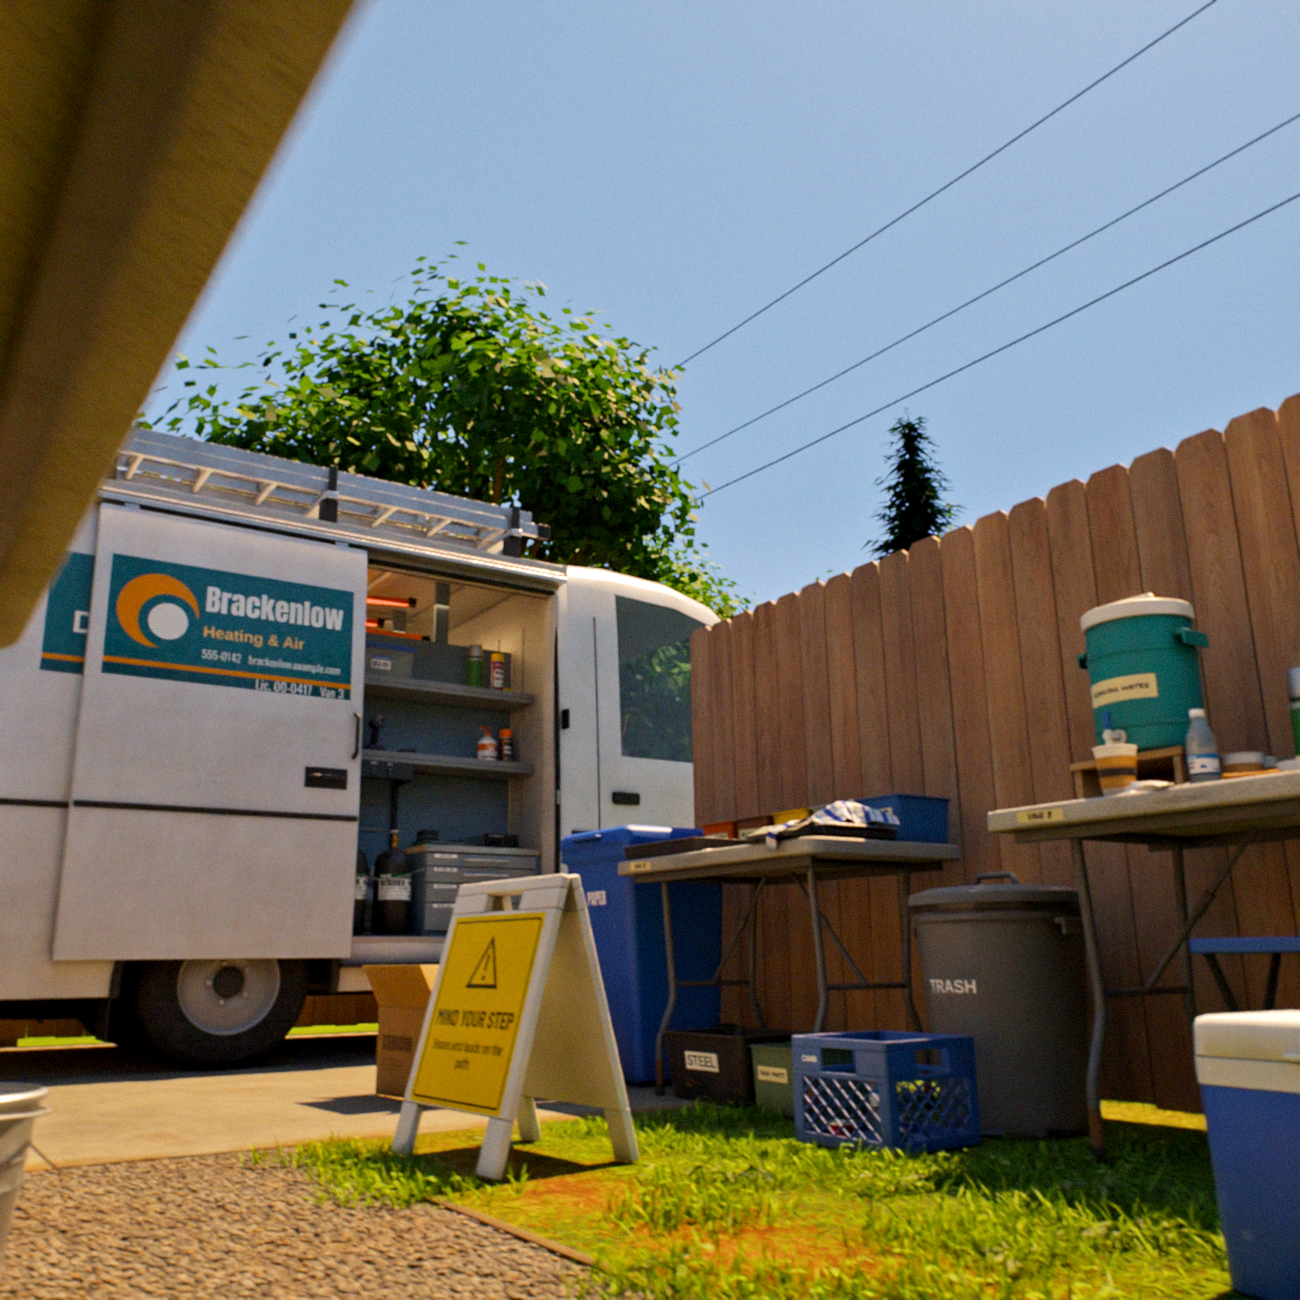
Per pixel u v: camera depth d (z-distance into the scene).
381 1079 3.809
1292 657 2.896
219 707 4.961
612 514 13.346
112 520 4.930
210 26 0.317
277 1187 2.306
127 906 4.590
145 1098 3.814
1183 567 3.175
